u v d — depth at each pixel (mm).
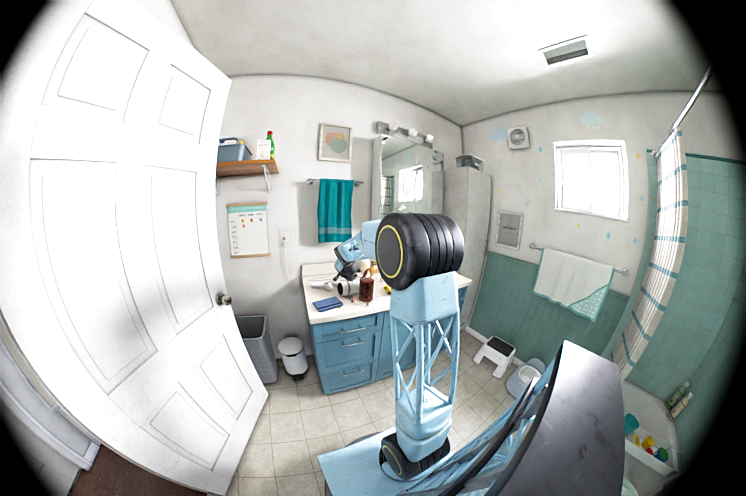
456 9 234
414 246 198
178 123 300
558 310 739
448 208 1436
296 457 484
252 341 886
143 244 262
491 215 1390
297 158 1043
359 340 870
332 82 968
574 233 645
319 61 736
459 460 142
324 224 1132
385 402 945
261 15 272
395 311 253
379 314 907
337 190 1113
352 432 706
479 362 1164
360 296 916
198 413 308
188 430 213
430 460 171
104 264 126
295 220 1134
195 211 495
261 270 1110
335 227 1158
